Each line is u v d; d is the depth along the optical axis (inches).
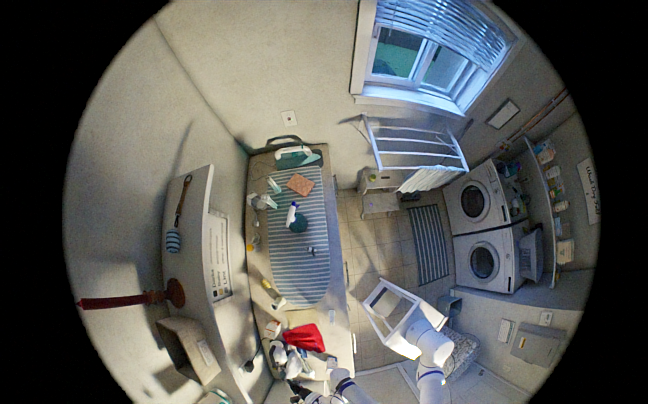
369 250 67.03
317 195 30.19
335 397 15.25
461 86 18.53
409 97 22.97
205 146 19.40
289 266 27.41
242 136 29.52
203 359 6.79
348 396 13.21
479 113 21.30
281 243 28.27
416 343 23.63
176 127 11.74
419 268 64.85
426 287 62.91
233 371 8.36
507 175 32.51
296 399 14.31
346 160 47.90
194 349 6.55
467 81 16.13
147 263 7.95
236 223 30.31
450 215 67.99
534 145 19.69
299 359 25.41
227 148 26.69
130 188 6.09
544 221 21.27
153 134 8.00
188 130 14.41
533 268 18.86
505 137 25.75
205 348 7.78
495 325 26.61
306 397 15.28
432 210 70.77
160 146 9.73
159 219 10.69
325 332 28.50
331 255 32.16
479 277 44.63
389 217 70.10
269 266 31.53
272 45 11.26
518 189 33.41
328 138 36.30
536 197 25.69
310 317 29.14
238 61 12.06
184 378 5.19
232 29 6.21
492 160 35.31
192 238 10.83
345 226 69.20
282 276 27.00
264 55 12.62
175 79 7.64
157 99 6.39
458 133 31.51
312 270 27.30
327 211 34.08
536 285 17.57
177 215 11.09
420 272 64.43
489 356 21.63
